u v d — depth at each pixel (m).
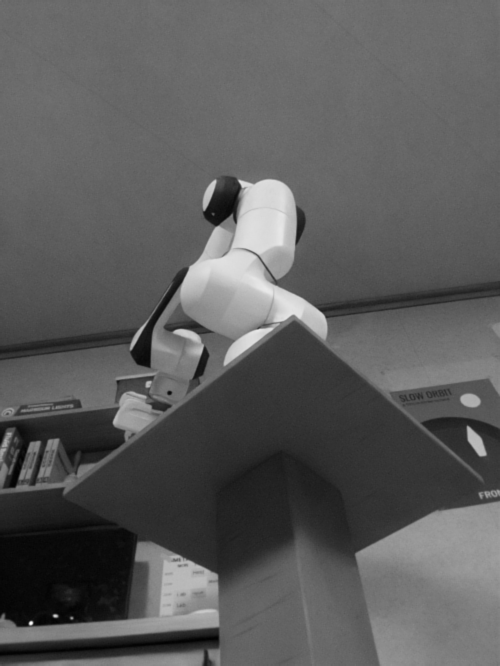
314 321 0.888
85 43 1.782
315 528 0.540
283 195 1.014
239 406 0.546
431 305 2.404
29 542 1.551
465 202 2.183
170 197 2.107
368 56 1.850
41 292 2.327
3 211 2.107
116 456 0.581
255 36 1.798
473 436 1.818
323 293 2.401
